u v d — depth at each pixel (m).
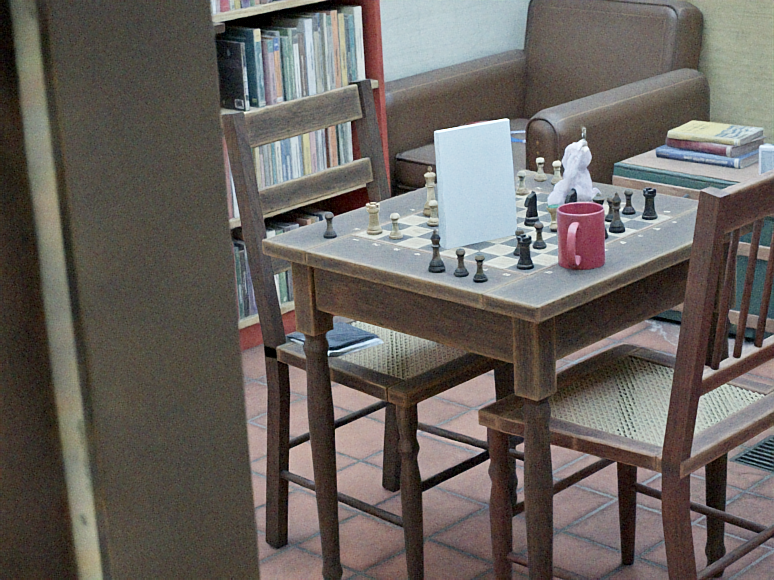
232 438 1.565
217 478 1.561
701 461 2.885
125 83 1.406
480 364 3.341
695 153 4.759
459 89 5.382
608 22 5.360
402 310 3.060
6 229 1.411
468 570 3.518
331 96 3.574
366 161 3.649
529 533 2.974
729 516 3.275
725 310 2.808
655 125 5.024
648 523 3.675
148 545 1.516
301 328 3.257
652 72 5.260
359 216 3.329
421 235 3.185
